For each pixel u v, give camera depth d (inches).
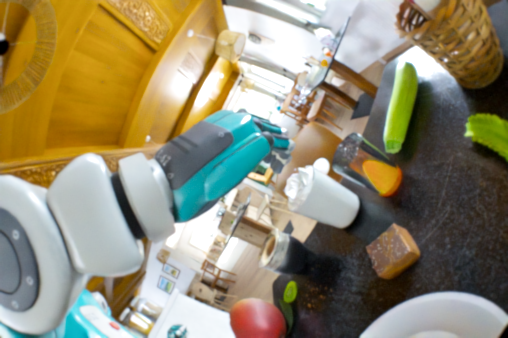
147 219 2.14
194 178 2.79
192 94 129.45
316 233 13.96
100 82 46.40
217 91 176.24
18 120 16.74
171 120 119.23
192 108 131.47
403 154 7.90
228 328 34.45
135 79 64.70
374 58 61.90
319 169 91.80
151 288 186.89
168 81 83.26
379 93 12.79
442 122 5.24
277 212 129.07
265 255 13.01
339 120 92.38
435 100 5.90
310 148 23.91
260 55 124.32
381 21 37.21
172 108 112.13
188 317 33.02
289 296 11.43
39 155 27.33
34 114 21.76
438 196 4.58
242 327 8.17
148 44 58.25
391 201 7.57
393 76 10.95
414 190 6.19
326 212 9.57
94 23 29.06
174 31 65.17
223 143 3.13
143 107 74.58
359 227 9.24
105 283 93.51
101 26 32.34
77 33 23.49
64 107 35.07
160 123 106.64
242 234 108.67
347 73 52.68
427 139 6.20
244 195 114.83
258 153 3.19
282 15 63.09
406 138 8.00
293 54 101.32
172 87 98.47
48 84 22.94
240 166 3.03
